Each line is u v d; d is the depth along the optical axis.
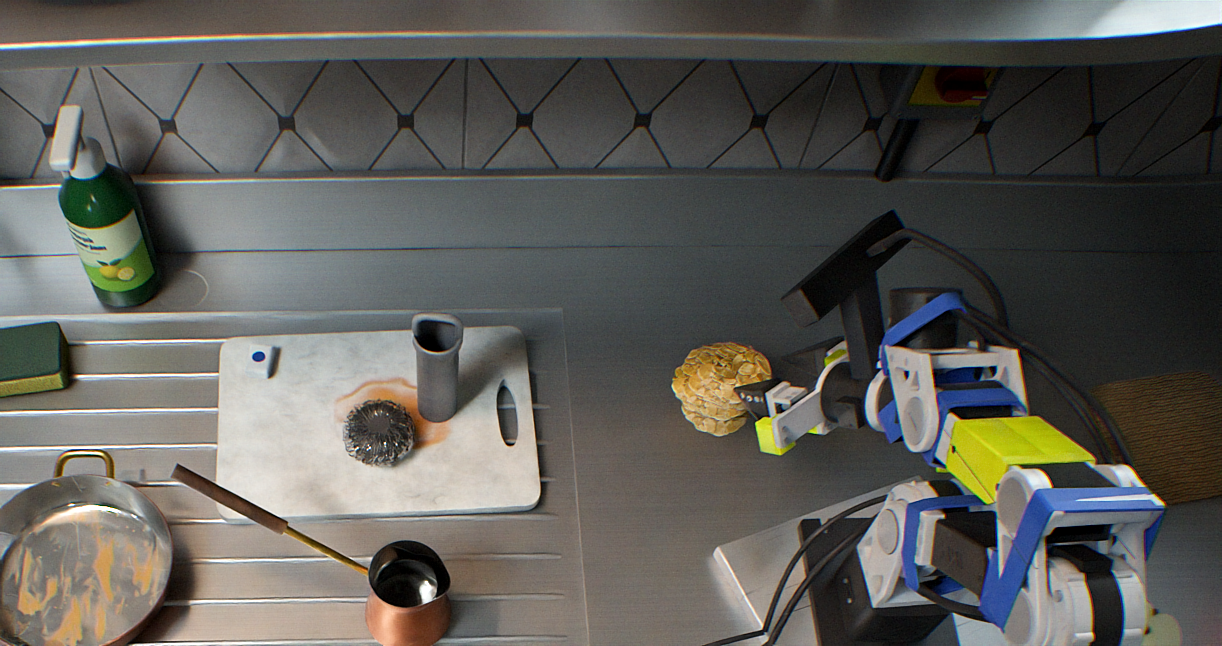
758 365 1.071
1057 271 1.206
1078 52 0.698
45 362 1.103
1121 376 1.149
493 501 1.068
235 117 1.055
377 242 1.194
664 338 1.159
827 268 0.853
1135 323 1.179
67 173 0.966
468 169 1.118
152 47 0.683
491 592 1.045
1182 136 1.092
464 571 1.054
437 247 1.203
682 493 1.084
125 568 1.043
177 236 1.177
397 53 0.695
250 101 1.039
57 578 1.038
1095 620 0.680
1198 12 0.697
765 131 1.084
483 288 1.184
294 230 1.174
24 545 1.051
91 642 1.012
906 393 0.848
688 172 1.120
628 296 1.181
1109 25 0.695
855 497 1.065
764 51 0.696
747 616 1.029
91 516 1.065
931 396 0.816
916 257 1.209
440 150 1.100
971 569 0.788
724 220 1.175
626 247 1.208
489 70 1.014
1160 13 0.698
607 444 1.106
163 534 1.036
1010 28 0.694
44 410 1.118
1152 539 0.689
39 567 1.042
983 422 0.785
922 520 0.845
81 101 1.029
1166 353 1.163
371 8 0.691
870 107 1.056
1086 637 0.680
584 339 1.158
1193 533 1.073
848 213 1.167
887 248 0.851
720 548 1.040
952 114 0.989
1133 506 0.671
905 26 0.693
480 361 1.134
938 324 0.865
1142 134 1.087
